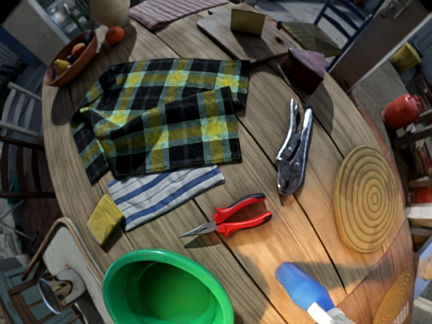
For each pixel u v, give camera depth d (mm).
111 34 327
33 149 532
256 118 368
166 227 354
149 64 376
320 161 362
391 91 1187
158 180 357
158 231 353
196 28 390
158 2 405
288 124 357
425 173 867
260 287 345
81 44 322
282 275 306
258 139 365
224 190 358
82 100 354
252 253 350
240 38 366
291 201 357
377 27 357
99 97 371
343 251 349
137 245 351
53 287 220
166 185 356
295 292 236
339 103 373
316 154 363
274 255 350
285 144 344
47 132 371
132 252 244
